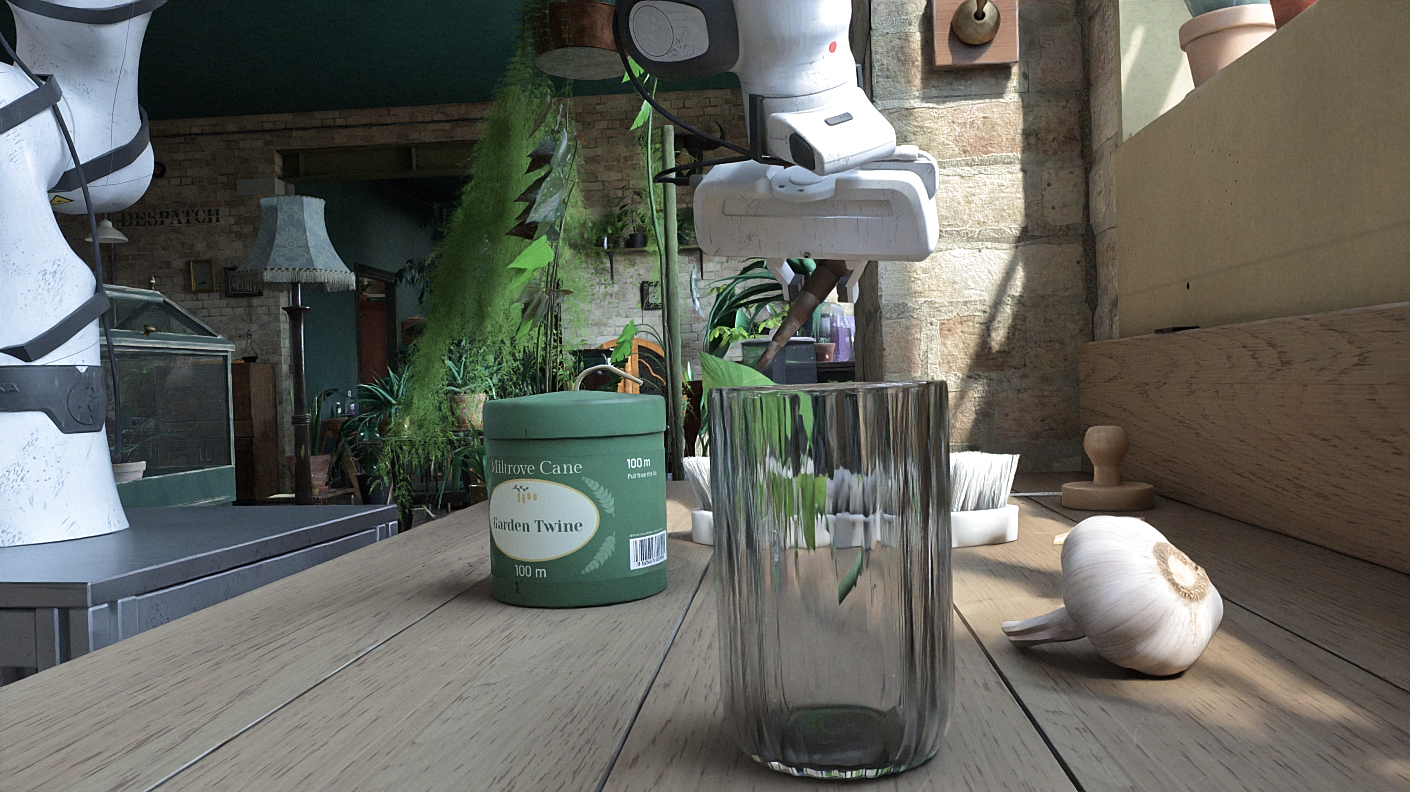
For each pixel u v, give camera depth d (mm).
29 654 634
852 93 763
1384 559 501
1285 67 623
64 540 817
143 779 275
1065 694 323
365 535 948
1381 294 528
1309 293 602
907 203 786
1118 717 300
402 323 12031
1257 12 804
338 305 10374
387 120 9083
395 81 8344
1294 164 615
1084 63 1064
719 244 867
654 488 493
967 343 1076
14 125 782
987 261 1073
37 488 807
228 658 400
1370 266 537
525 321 4311
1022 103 1065
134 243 9296
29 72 808
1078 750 275
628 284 8930
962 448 1077
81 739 309
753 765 271
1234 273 704
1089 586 333
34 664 633
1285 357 596
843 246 827
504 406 476
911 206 786
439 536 717
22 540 794
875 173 788
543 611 466
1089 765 264
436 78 8298
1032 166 1068
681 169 803
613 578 474
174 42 7269
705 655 382
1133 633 323
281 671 378
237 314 9233
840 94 751
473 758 283
